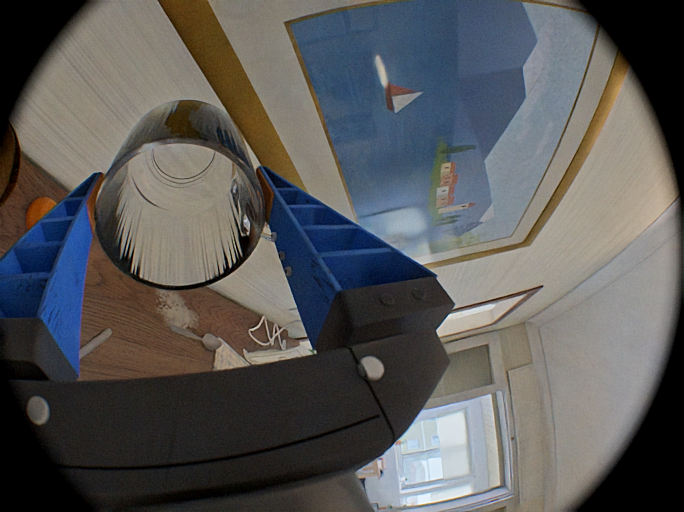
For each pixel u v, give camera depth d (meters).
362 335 0.083
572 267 1.226
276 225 0.128
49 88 0.217
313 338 0.102
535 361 2.606
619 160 0.473
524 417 2.376
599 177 0.538
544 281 1.356
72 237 0.077
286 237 0.118
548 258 1.025
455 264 0.923
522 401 2.450
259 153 0.387
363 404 0.058
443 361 0.073
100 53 0.214
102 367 0.396
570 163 0.456
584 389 1.714
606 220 0.772
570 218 0.726
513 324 2.774
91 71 0.229
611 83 0.265
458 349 2.726
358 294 0.087
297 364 0.061
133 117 0.312
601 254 1.132
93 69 0.228
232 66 0.265
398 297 0.090
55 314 0.058
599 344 1.546
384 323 0.084
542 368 2.526
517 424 2.375
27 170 0.286
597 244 0.983
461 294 1.267
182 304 0.684
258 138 0.363
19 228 0.271
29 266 0.067
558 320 2.207
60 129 0.279
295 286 0.113
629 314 1.198
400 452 4.738
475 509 2.081
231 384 0.053
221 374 0.054
